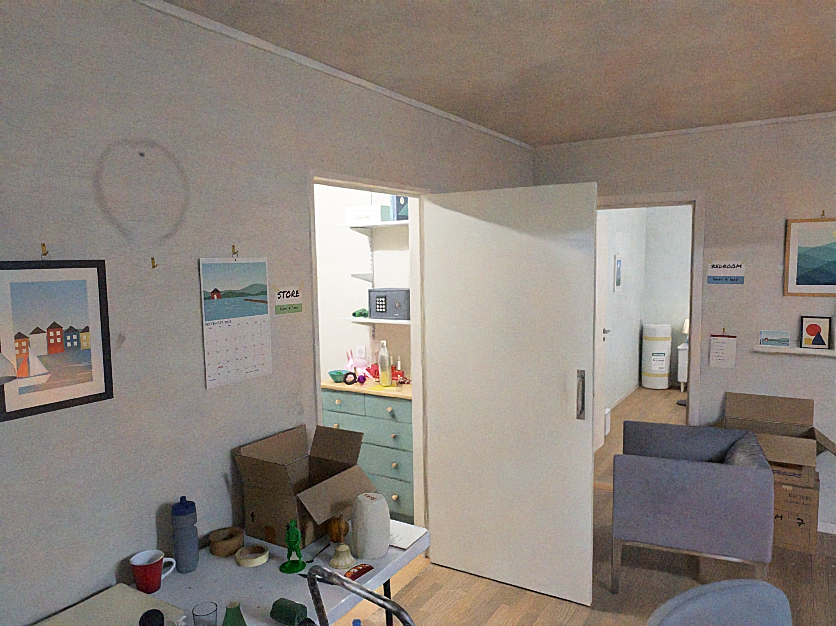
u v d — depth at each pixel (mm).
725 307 3824
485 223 2982
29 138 1536
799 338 3626
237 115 2097
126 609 1613
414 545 2020
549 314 2862
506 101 3085
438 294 3155
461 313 3098
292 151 2330
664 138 3922
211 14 1933
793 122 3539
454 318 3121
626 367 7160
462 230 3050
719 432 3322
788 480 3407
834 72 2678
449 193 3066
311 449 2381
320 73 2447
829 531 3625
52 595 1630
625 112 3369
